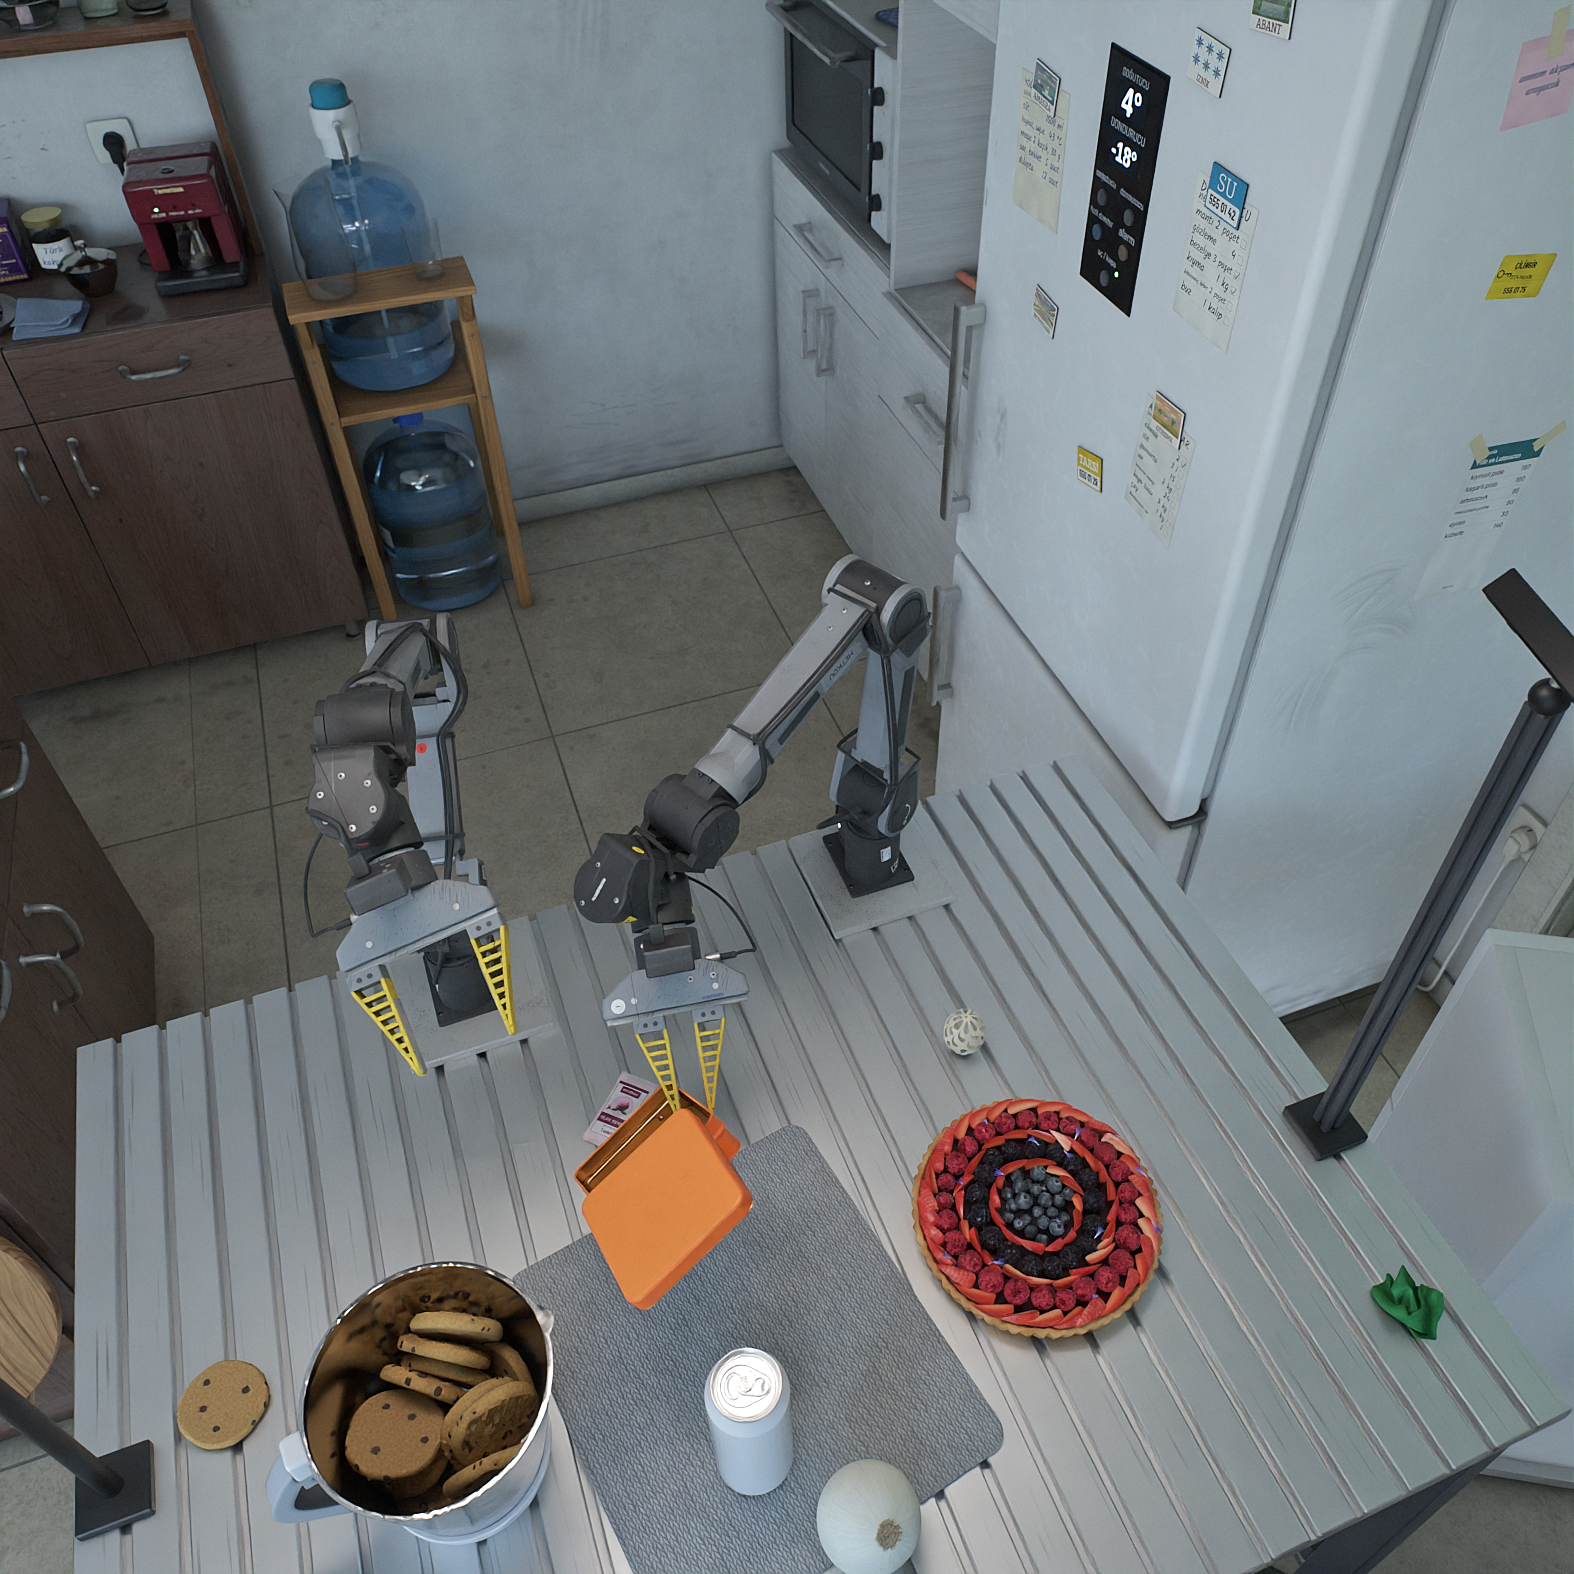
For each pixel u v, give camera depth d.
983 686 2.215
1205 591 1.502
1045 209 1.624
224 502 2.722
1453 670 1.725
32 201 2.594
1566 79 1.149
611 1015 1.176
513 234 2.969
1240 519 1.404
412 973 1.458
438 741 1.356
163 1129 1.343
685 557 3.356
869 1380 1.155
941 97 2.307
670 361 3.317
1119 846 1.599
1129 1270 1.191
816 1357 1.170
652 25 2.778
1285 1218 1.265
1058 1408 1.141
